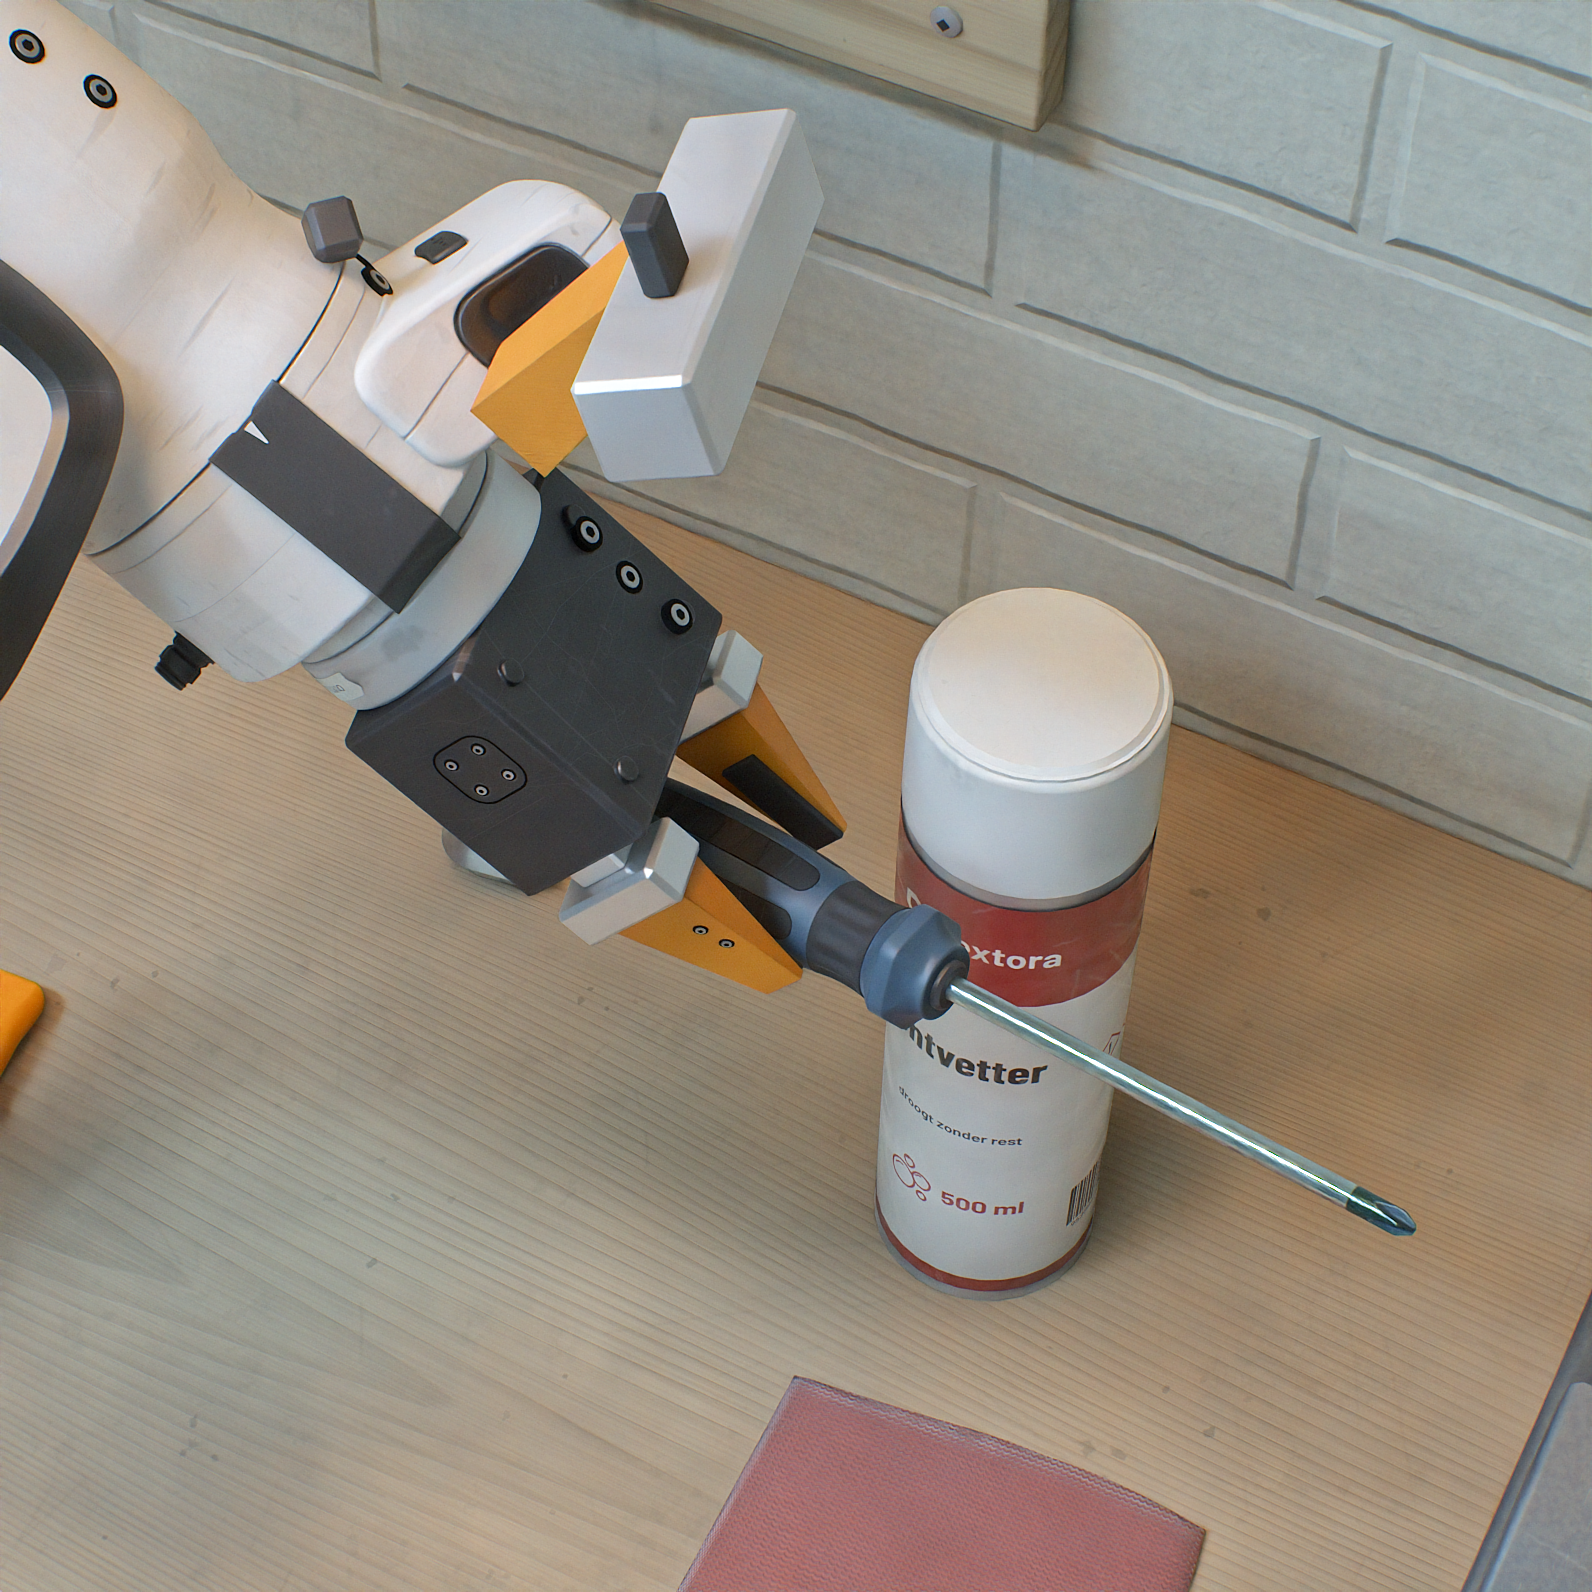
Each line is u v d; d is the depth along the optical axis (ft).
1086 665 2.647
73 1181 3.260
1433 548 3.274
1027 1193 3.044
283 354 2.244
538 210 2.346
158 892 3.483
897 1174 3.110
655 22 3.272
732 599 3.746
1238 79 2.970
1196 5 2.932
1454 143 2.902
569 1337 3.160
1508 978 3.430
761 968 2.551
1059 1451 3.089
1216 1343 3.162
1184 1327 3.172
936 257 3.321
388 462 2.284
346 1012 3.391
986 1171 3.011
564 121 3.438
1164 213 3.131
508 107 3.463
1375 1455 3.087
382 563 2.291
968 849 2.666
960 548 3.622
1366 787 3.578
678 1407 3.115
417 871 3.504
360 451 2.268
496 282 2.302
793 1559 3.011
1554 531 3.177
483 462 2.400
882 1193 3.182
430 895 3.485
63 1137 3.292
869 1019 3.393
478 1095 3.330
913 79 3.072
